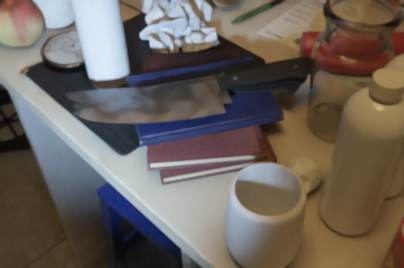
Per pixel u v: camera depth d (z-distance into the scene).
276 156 0.616
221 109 0.599
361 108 0.420
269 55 0.777
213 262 0.508
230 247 0.486
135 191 0.580
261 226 0.429
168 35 0.775
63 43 0.781
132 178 0.595
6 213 1.550
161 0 0.849
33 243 1.466
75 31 0.806
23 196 1.599
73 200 1.192
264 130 0.651
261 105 0.627
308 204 0.560
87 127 0.660
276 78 0.633
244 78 0.630
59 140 1.057
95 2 0.607
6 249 1.453
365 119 0.417
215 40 0.789
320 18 0.852
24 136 1.802
